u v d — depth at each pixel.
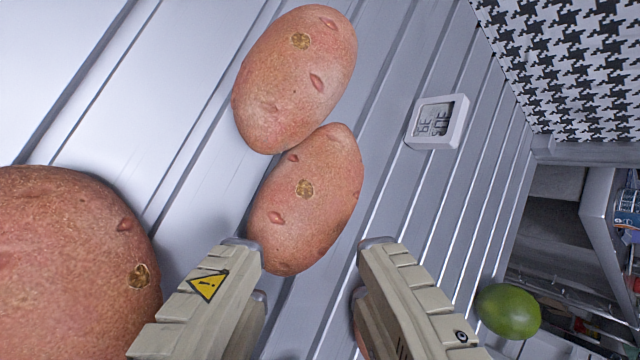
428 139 0.243
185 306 0.088
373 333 0.116
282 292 0.210
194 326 0.082
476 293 0.397
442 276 0.335
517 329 0.342
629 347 2.628
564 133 0.440
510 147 0.418
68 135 0.124
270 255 0.149
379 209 0.254
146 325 0.081
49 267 0.087
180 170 0.163
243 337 0.112
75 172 0.107
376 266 0.110
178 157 0.161
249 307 0.125
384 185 0.256
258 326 0.123
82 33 0.123
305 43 0.131
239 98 0.133
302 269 0.159
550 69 0.345
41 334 0.086
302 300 0.211
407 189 0.276
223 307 0.090
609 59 0.304
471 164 0.350
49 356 0.088
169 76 0.145
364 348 0.217
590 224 0.580
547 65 0.342
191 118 0.153
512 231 0.457
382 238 0.125
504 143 0.406
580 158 0.434
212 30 0.155
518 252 1.248
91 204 0.101
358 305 0.129
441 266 0.339
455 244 0.346
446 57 0.293
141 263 0.111
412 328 0.085
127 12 0.136
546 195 0.621
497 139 0.388
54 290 0.087
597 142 0.425
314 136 0.160
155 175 0.145
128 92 0.135
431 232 0.313
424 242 0.313
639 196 0.550
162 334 0.079
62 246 0.089
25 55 0.114
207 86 0.156
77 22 0.122
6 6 0.109
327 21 0.142
